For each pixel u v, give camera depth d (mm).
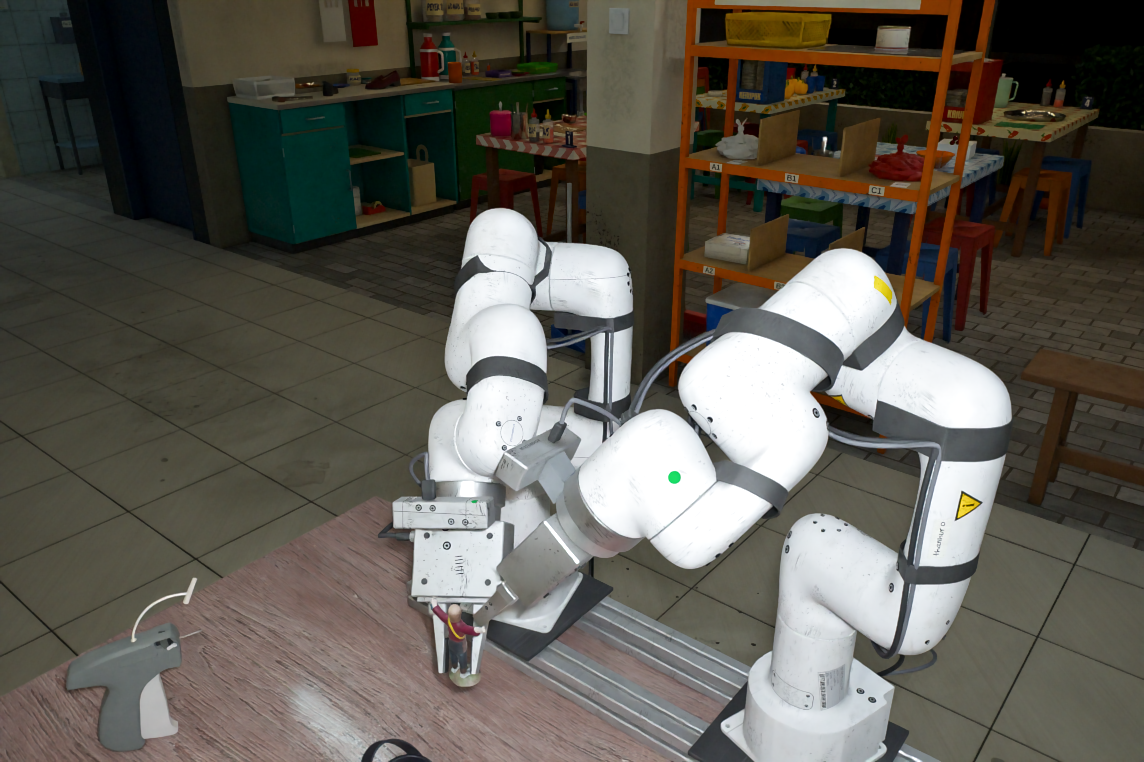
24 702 1093
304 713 1075
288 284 4900
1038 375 2748
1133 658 2250
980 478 710
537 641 1122
